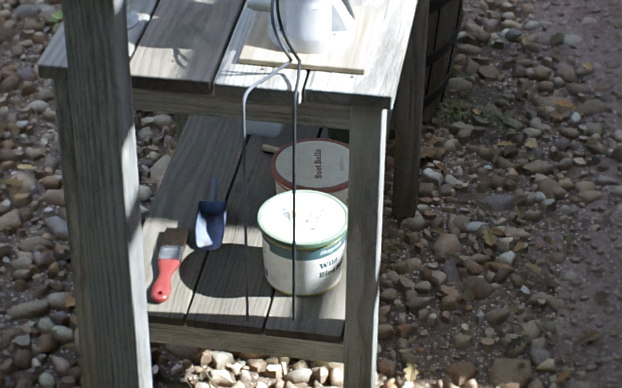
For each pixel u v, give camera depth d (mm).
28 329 3021
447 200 3376
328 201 2687
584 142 3547
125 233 2042
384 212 3342
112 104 1928
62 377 2915
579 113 3647
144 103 2396
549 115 3636
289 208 2671
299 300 2665
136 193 2059
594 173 3453
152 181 3435
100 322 2140
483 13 4013
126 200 2013
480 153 3515
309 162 2840
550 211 3357
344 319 2627
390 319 3076
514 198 3346
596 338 3005
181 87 2327
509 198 3361
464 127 3582
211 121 3098
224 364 2961
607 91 3696
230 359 2969
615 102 3672
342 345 2616
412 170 3231
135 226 2072
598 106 3647
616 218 3316
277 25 2375
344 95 2297
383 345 3015
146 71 2334
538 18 3986
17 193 3365
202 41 2403
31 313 3068
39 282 3159
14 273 3158
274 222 2639
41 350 2973
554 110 3646
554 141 3570
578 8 4017
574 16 3986
